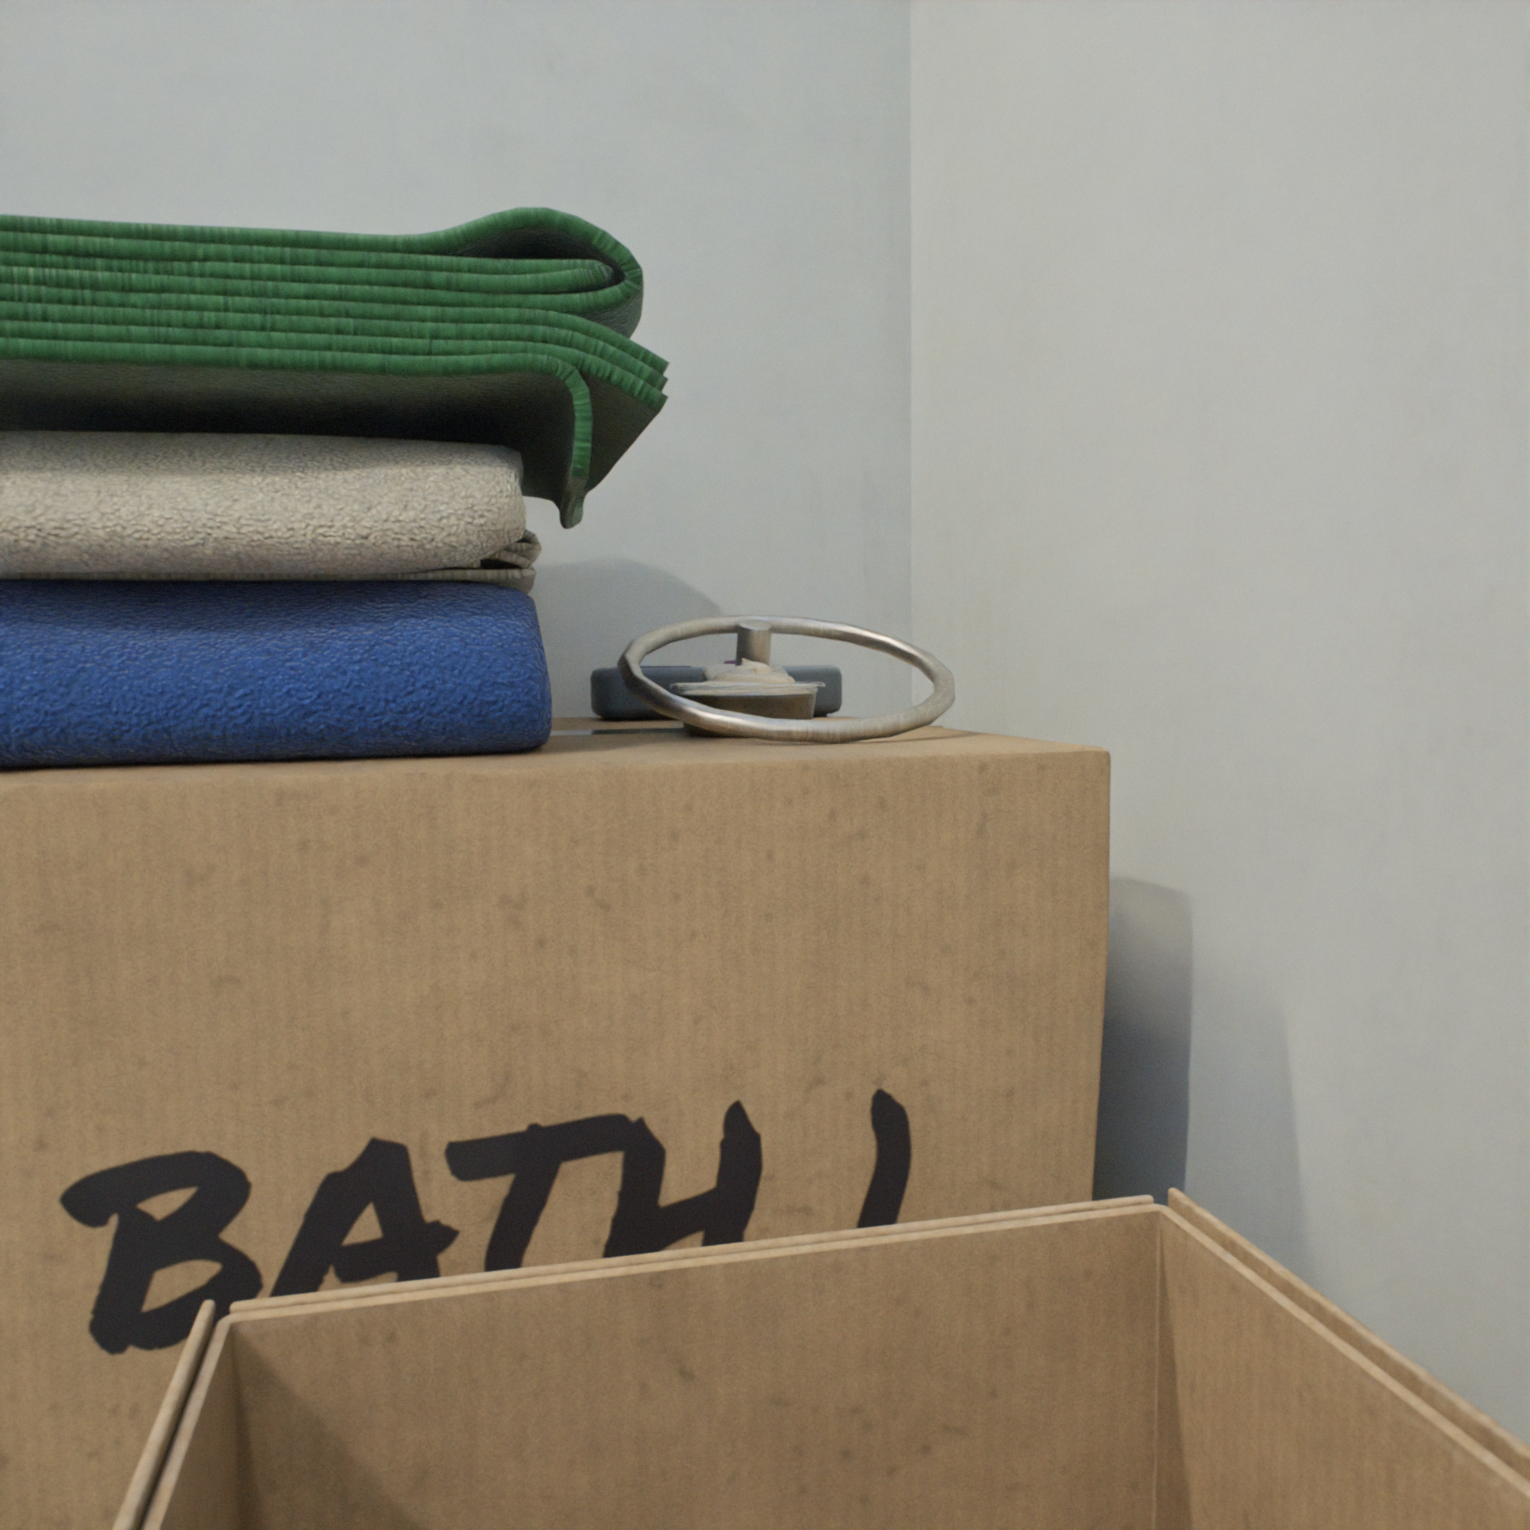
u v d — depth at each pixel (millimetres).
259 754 468
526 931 451
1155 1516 441
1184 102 555
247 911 427
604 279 467
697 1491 402
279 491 460
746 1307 401
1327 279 466
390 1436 378
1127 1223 430
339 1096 440
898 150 895
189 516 446
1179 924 579
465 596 503
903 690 928
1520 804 387
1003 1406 424
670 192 865
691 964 466
